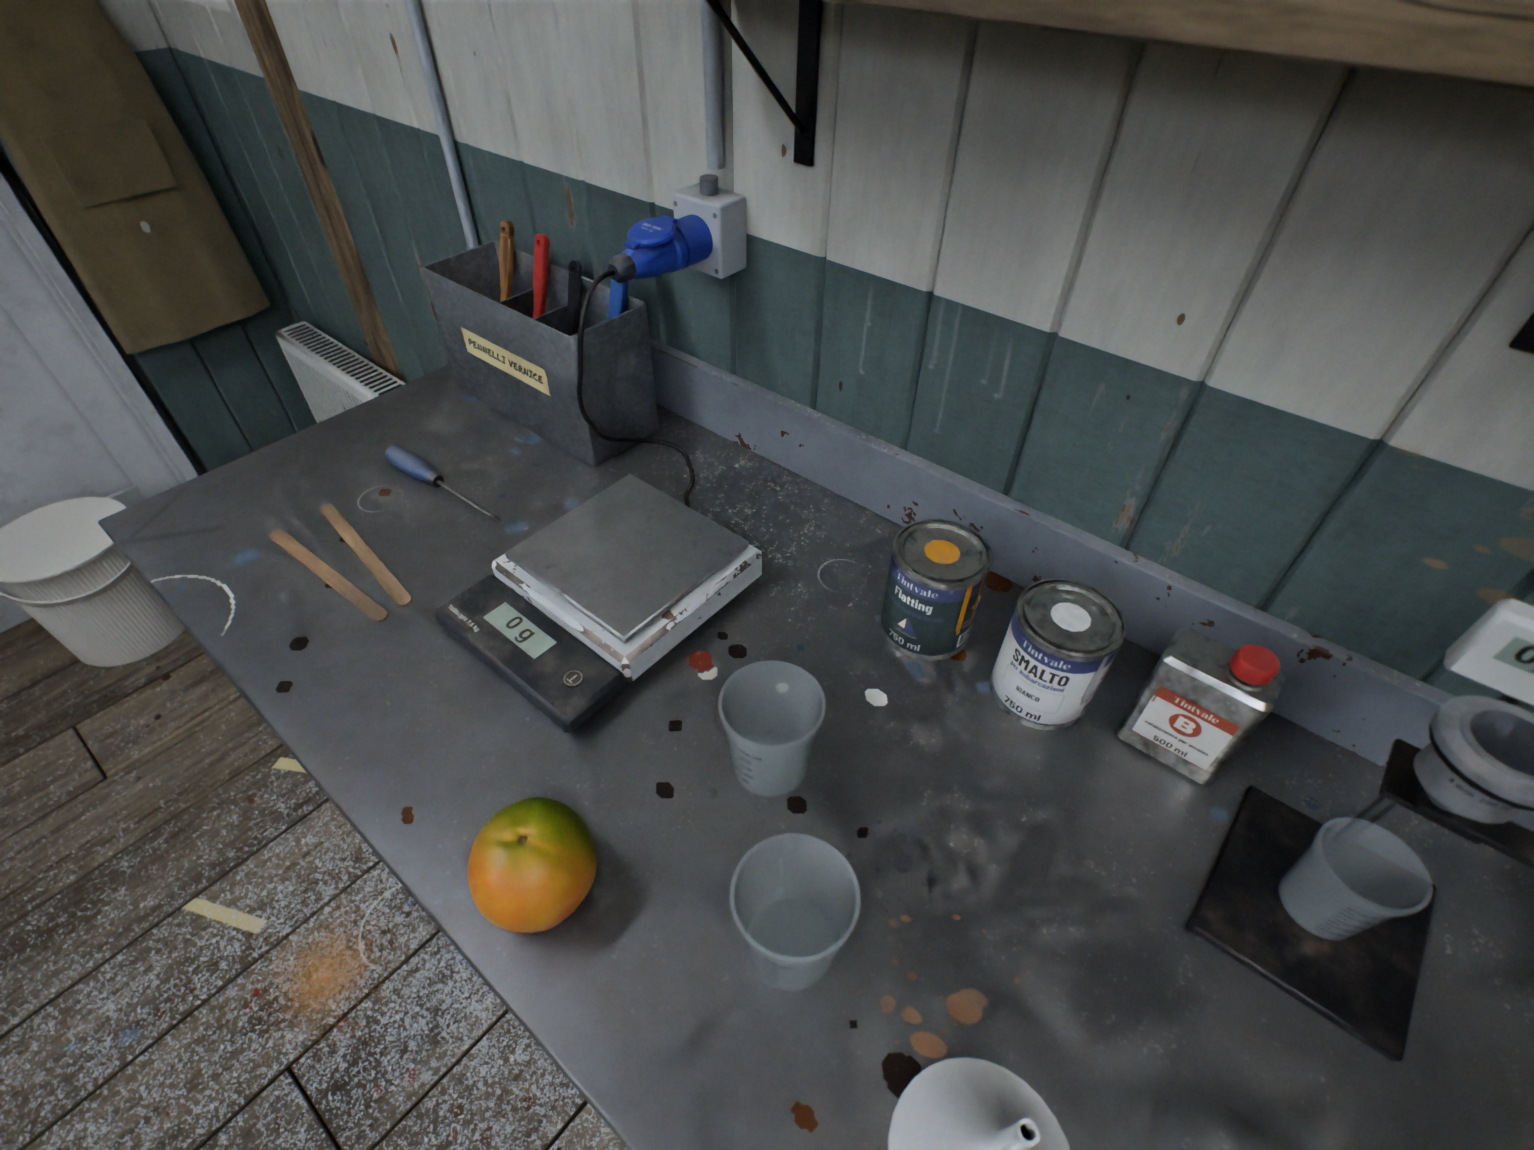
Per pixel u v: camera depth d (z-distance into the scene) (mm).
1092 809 696
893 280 811
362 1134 1241
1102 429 749
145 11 1642
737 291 969
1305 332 594
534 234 1188
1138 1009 576
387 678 801
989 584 906
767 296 941
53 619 1797
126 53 1606
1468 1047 559
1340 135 519
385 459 1081
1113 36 394
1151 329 667
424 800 700
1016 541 871
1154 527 769
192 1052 1323
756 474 1058
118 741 1779
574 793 707
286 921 1486
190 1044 1332
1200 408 677
